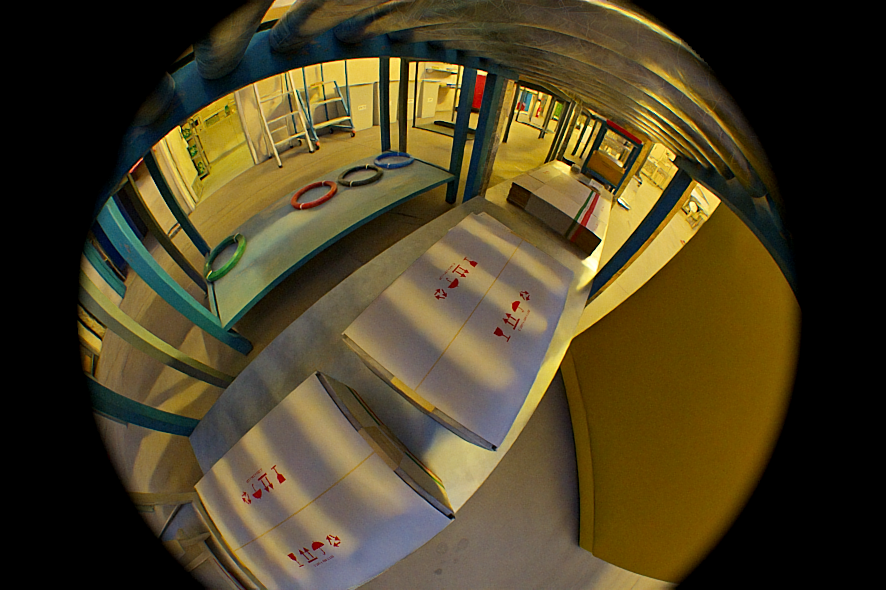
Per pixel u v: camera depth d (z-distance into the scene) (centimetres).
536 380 33.5
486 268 26.8
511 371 20.3
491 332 22.4
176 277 67.5
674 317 25.1
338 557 9.0
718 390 12.4
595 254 73.7
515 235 31.2
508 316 23.5
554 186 81.6
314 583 6.1
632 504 22.6
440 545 35.8
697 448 13.0
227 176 143.7
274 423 15.0
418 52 15.3
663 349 27.6
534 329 23.0
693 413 17.0
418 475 17.4
